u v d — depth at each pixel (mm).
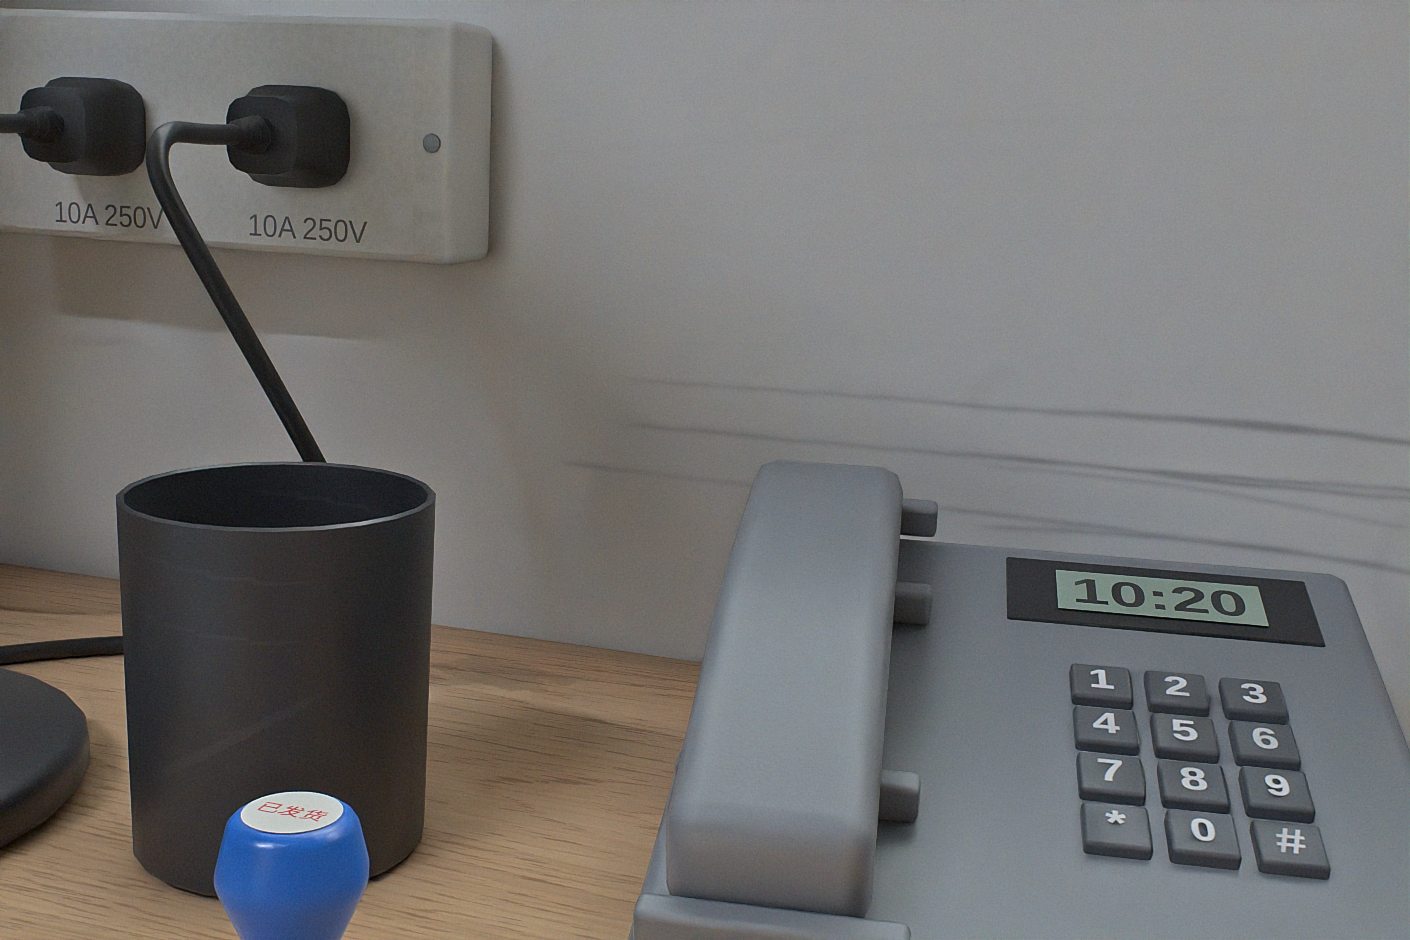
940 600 474
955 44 542
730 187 573
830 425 578
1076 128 535
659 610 611
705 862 343
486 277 608
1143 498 550
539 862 432
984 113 543
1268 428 534
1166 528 549
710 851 341
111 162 584
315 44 570
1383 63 504
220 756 392
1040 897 361
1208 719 415
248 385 647
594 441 606
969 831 381
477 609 634
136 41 591
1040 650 450
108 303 660
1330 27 507
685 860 344
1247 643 453
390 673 406
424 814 458
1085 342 546
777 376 581
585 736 524
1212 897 361
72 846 428
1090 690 427
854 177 560
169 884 406
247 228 591
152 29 588
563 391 607
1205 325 534
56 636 600
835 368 574
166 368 657
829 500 457
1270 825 378
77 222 612
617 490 607
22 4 646
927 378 565
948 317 559
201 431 657
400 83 563
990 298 553
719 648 388
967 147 547
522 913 403
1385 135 508
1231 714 420
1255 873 368
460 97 564
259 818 299
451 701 551
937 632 458
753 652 385
